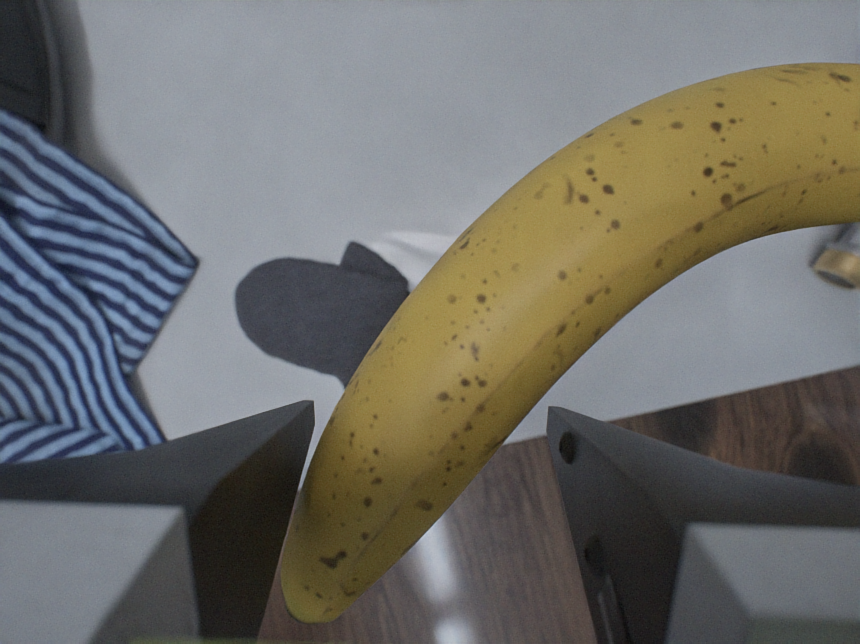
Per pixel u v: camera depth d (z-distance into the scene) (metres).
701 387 0.326
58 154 0.319
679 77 0.321
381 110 0.338
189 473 0.067
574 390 0.332
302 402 0.115
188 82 0.348
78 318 0.353
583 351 0.099
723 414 0.326
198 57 0.347
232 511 0.069
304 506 0.100
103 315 0.354
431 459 0.091
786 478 0.069
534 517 0.338
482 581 0.342
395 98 0.337
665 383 0.327
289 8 0.341
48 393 0.361
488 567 0.342
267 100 0.344
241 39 0.344
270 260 0.345
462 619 0.344
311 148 0.342
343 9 0.338
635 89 0.323
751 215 0.096
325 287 0.332
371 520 0.093
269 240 0.347
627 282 0.093
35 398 0.362
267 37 0.343
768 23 0.315
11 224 0.311
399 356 0.095
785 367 0.321
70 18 0.354
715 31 0.318
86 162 0.356
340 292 0.329
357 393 0.098
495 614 0.342
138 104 0.352
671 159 0.092
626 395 0.330
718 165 0.092
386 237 0.340
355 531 0.094
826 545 0.051
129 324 0.348
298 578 0.099
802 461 0.322
